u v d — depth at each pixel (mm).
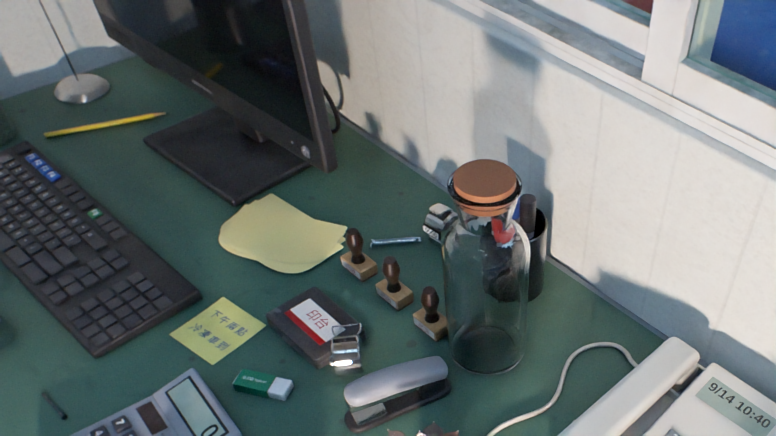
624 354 855
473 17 832
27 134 1057
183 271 896
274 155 1044
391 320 866
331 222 974
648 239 819
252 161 1031
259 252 919
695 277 800
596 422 705
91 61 1235
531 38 794
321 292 864
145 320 821
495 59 830
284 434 752
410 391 768
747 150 680
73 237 894
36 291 843
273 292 883
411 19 897
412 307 882
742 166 676
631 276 875
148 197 983
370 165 1063
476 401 796
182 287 854
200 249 924
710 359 859
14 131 1053
